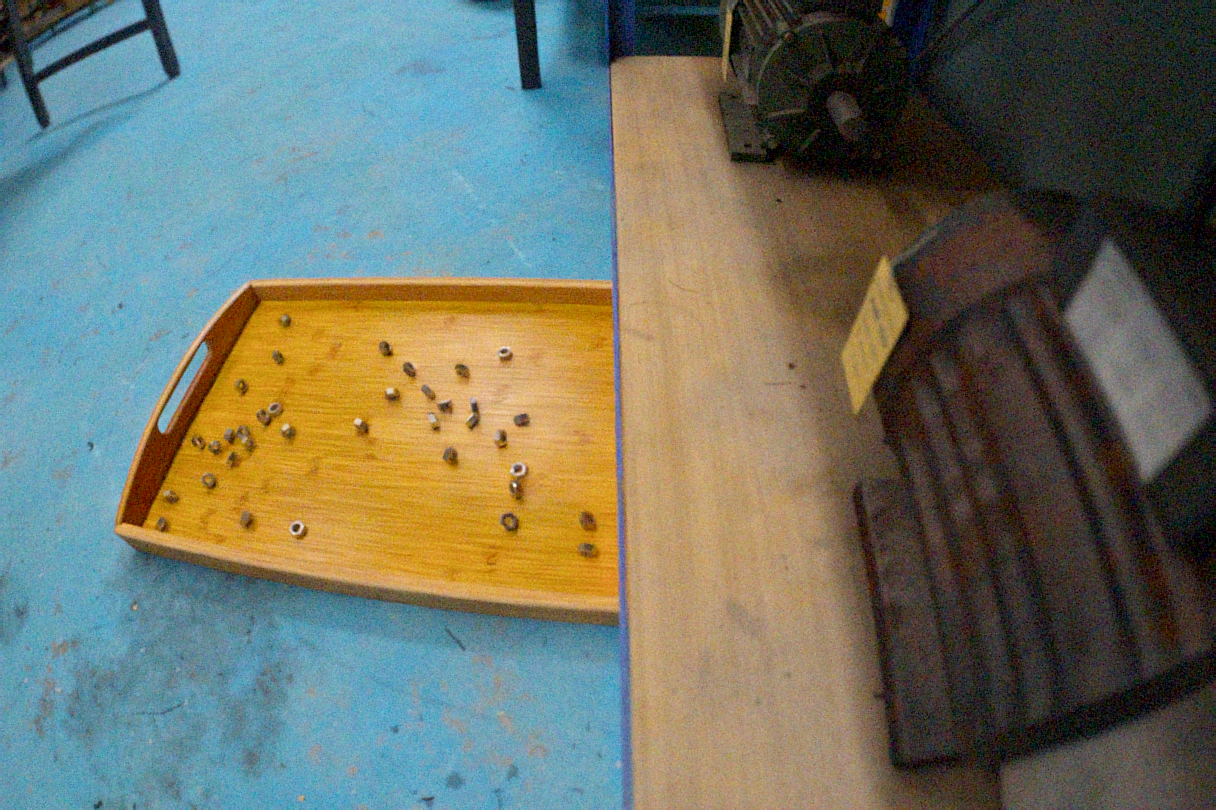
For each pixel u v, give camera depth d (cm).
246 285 63.7
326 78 116.4
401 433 53.7
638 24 128.3
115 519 44.1
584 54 114.8
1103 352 15.7
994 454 20.1
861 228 51.0
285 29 152.0
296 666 40.8
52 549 45.5
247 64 132.8
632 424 37.9
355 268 70.9
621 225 51.2
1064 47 44.6
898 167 58.5
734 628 29.5
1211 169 12.6
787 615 29.7
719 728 26.2
